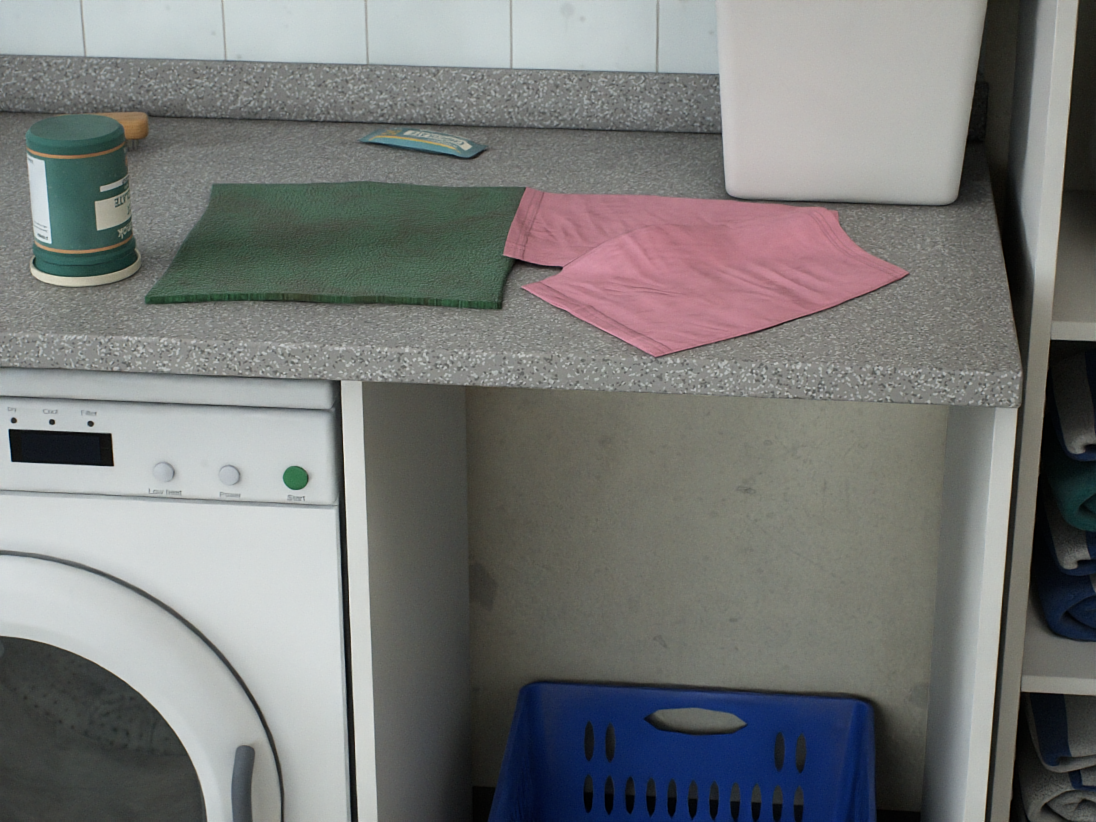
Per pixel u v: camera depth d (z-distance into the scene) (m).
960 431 2.427
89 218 2.120
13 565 2.179
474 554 2.782
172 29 2.573
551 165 2.444
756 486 2.710
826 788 2.803
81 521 2.180
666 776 2.821
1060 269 2.315
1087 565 2.372
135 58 2.584
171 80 2.578
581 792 2.839
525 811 2.737
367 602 2.143
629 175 2.415
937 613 2.682
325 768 2.255
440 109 2.558
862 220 2.292
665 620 2.789
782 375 1.983
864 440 2.674
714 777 2.815
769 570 2.750
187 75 2.574
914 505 2.698
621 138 2.525
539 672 2.834
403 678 2.347
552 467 2.728
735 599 2.769
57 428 2.139
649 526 2.744
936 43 2.251
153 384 2.114
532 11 2.523
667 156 2.470
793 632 2.777
